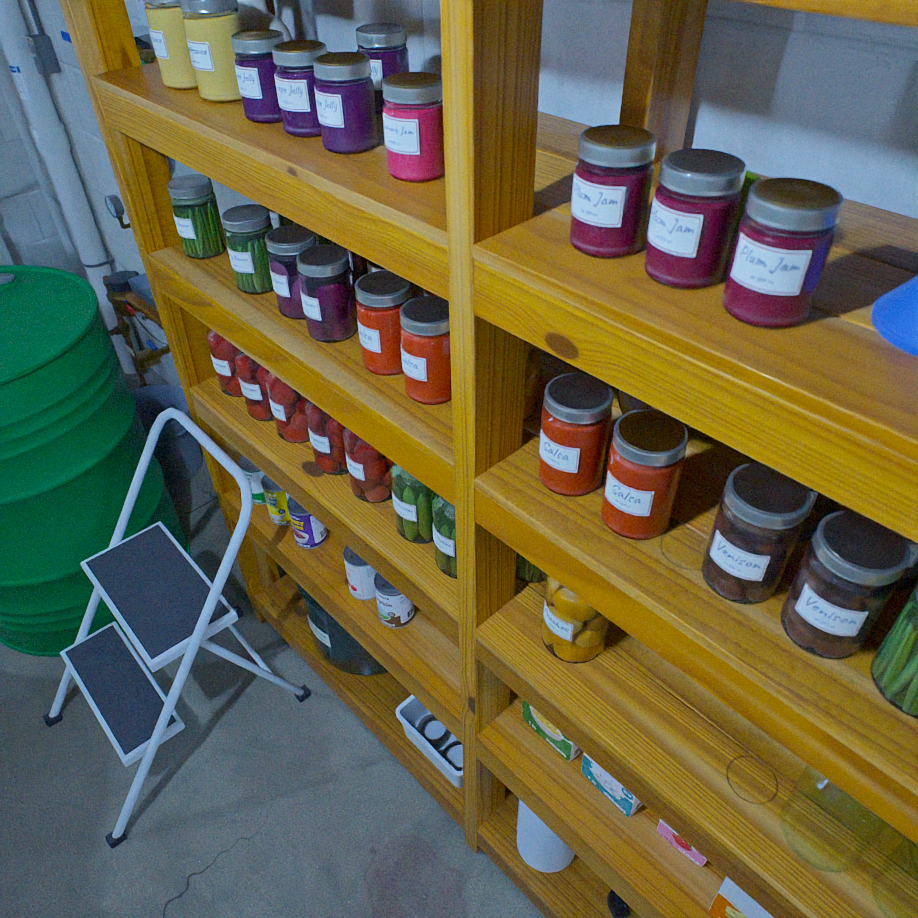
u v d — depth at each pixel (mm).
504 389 885
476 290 759
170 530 2205
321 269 1084
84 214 2678
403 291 1025
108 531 1941
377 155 917
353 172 875
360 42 984
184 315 1529
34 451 1695
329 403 1138
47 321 1754
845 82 770
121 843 1713
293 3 1355
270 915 1598
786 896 862
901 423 513
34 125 2465
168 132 1104
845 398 535
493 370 851
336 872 1661
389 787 1803
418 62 1197
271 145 949
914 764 650
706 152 628
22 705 1981
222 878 1655
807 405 545
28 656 2095
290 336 1187
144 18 1774
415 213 786
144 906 1615
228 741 1897
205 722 1937
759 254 569
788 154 845
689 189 598
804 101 807
